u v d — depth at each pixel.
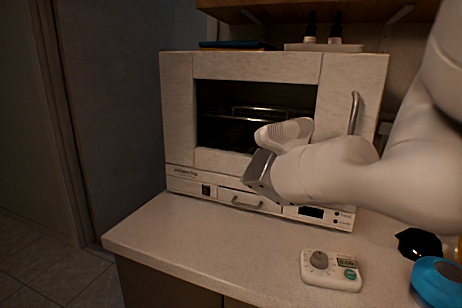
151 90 1.839
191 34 2.529
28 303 1.139
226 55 0.435
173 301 0.440
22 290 1.206
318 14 0.574
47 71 1.179
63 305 1.145
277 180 0.285
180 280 0.413
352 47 0.412
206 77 0.462
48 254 1.463
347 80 0.377
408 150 0.141
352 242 0.439
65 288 1.239
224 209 0.536
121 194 1.724
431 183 0.124
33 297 1.173
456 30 0.084
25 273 1.311
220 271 0.367
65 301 1.167
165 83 0.499
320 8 0.520
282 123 0.296
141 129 1.809
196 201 0.564
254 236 0.450
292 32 0.707
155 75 1.851
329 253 0.383
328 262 0.364
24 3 1.050
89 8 1.283
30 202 1.598
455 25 0.083
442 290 0.284
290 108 0.687
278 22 0.693
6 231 1.641
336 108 0.395
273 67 0.412
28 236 1.608
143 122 1.817
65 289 1.233
